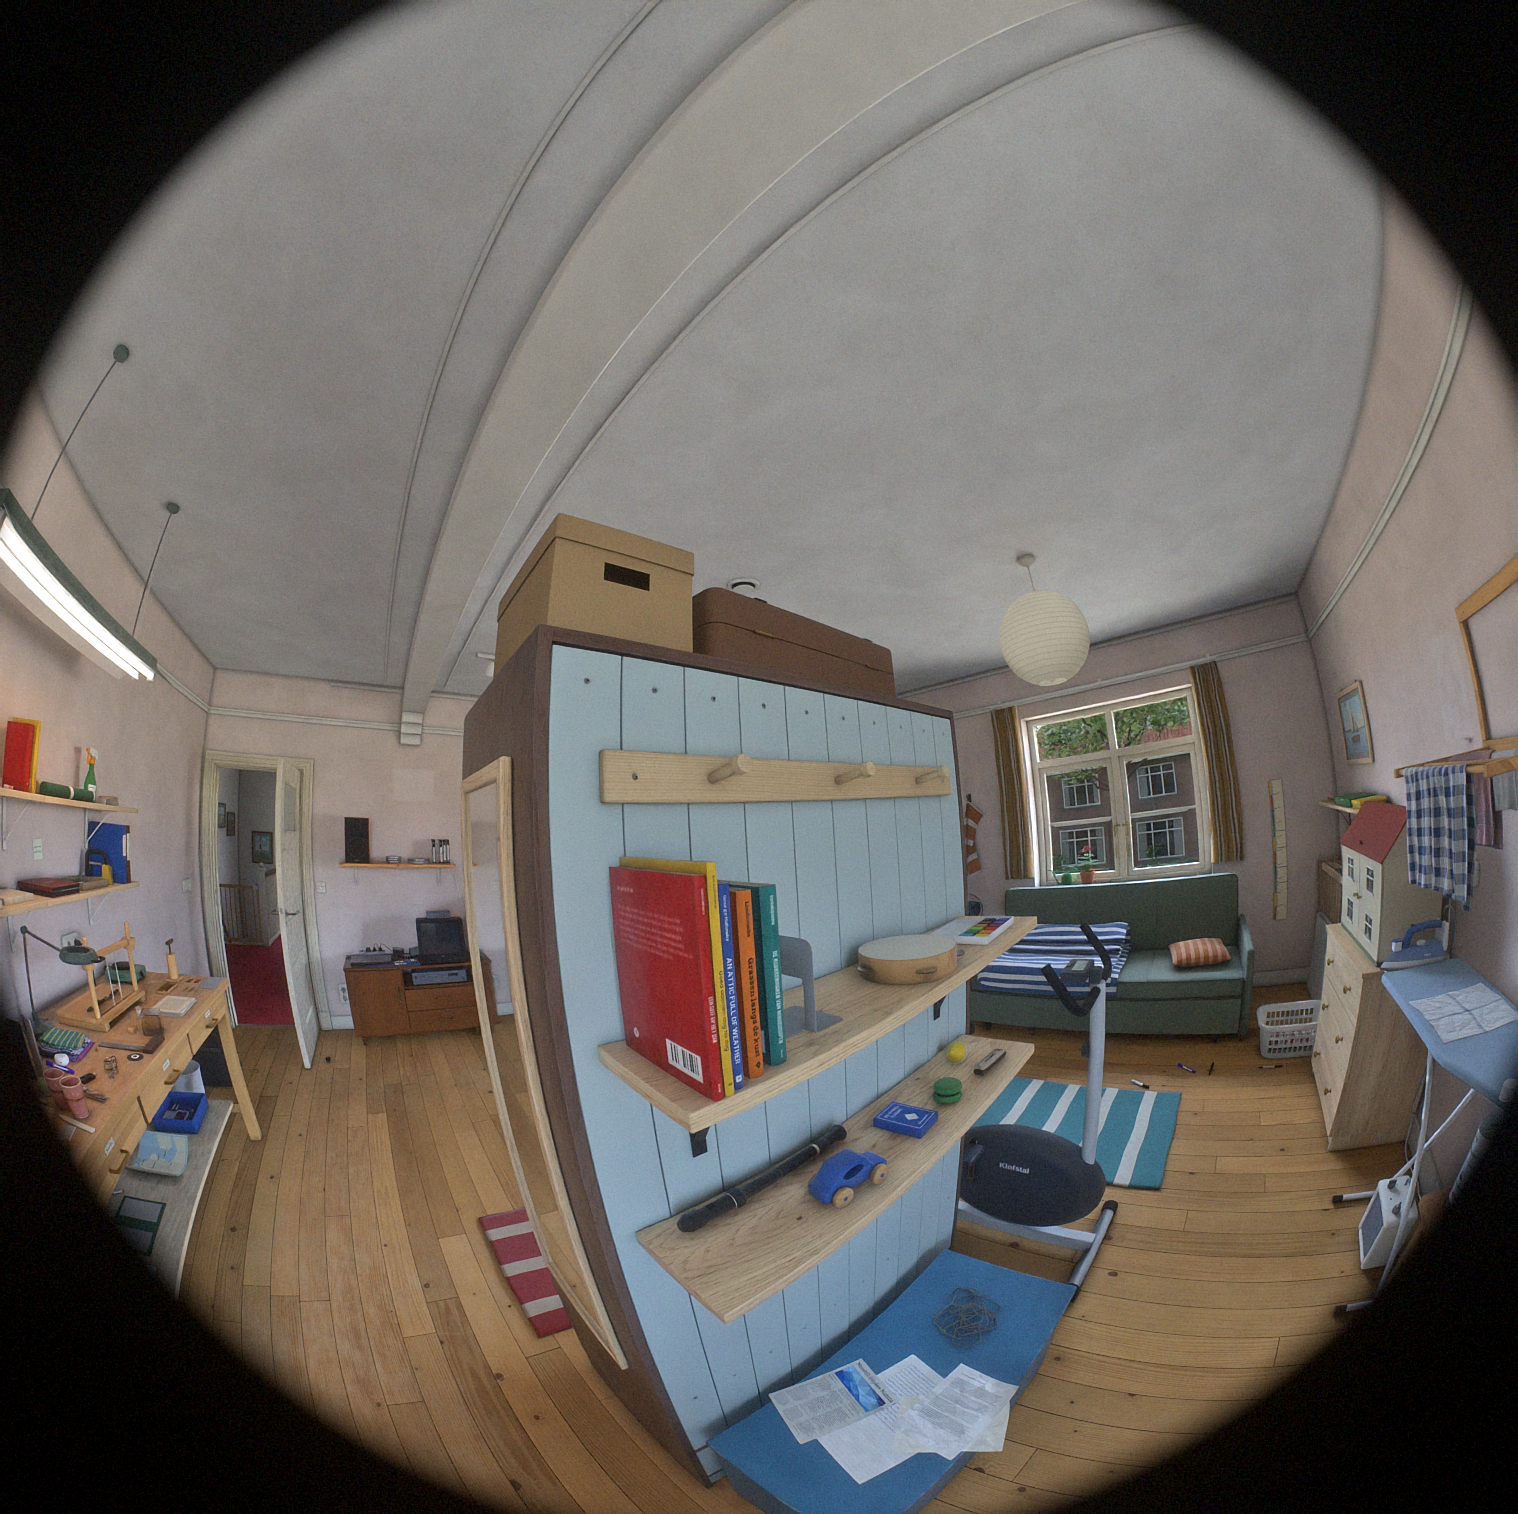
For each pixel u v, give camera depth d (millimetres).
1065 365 1030
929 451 1485
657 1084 396
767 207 652
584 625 667
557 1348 623
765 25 239
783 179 585
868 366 1125
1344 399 715
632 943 477
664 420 1297
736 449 1464
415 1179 1258
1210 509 1584
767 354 1079
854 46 230
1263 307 586
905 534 2032
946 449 1470
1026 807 3785
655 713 620
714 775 630
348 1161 1190
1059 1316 464
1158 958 2489
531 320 755
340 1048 2217
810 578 2427
